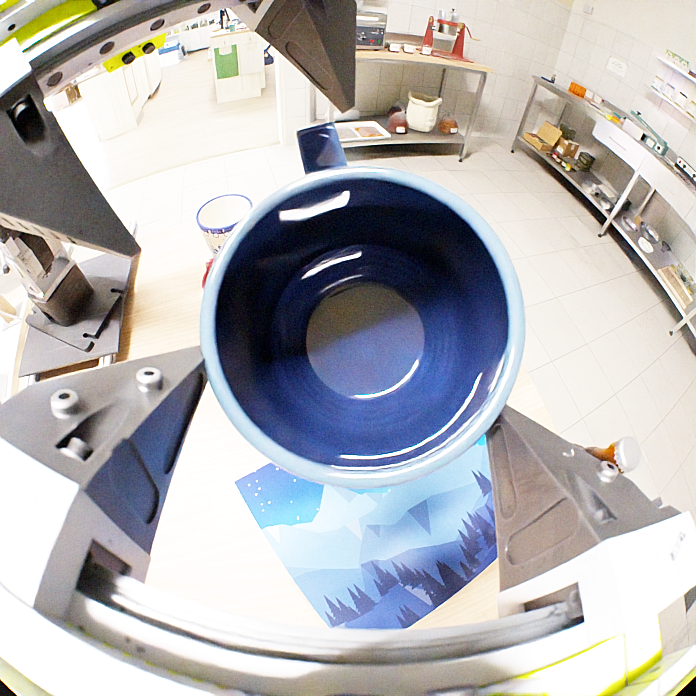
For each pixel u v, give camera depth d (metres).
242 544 0.303
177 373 0.073
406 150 2.470
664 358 1.508
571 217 2.201
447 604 0.273
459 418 0.089
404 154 2.424
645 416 1.289
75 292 0.389
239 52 2.623
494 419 0.078
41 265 0.301
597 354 1.492
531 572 0.054
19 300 0.456
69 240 0.067
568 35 1.749
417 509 0.334
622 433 1.242
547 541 0.055
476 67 1.646
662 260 1.750
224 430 0.373
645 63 1.204
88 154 2.586
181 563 0.280
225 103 3.107
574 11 1.483
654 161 1.322
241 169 2.195
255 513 0.322
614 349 1.518
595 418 1.290
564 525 0.052
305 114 2.235
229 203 0.472
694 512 0.935
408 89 2.252
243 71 2.846
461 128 2.723
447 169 2.346
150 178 2.166
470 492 0.345
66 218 0.060
